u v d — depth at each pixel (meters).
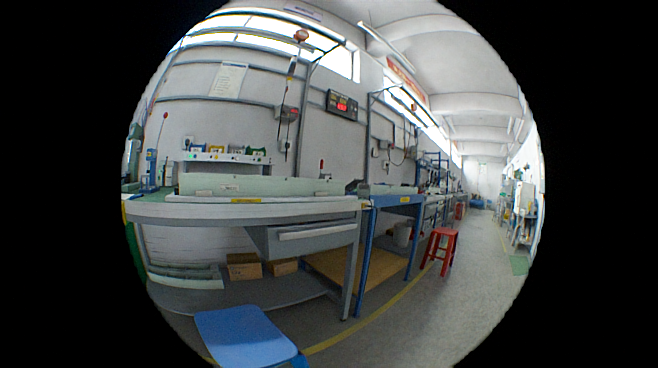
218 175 0.434
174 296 0.405
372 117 1.937
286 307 0.944
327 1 1.044
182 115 0.704
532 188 1.056
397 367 0.382
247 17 0.807
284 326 0.745
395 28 1.351
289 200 0.563
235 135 1.020
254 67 0.995
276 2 0.816
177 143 0.722
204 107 0.817
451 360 0.217
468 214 4.953
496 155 4.687
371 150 1.884
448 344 0.410
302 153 1.392
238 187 0.481
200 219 0.389
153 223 0.258
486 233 2.456
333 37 0.857
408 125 2.584
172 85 0.541
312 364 0.458
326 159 1.554
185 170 0.662
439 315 0.751
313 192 0.667
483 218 4.064
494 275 0.935
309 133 1.414
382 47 1.645
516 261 0.868
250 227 0.719
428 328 0.654
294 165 1.356
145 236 0.504
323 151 1.525
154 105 0.458
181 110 0.687
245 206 0.443
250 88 1.022
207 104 0.827
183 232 0.792
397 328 0.735
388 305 1.006
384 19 1.326
